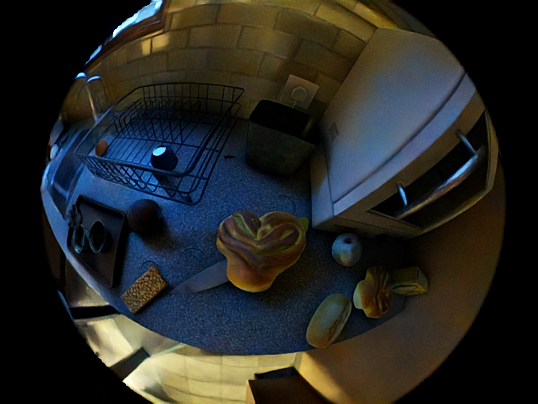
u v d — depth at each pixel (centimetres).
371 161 16.6
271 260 19.4
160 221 22.6
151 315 14.0
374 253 34.2
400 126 11.3
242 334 18.1
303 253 28.6
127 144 26.0
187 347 57.2
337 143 26.1
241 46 21.1
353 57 19.7
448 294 12.7
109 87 15.8
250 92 34.3
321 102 34.7
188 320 16.5
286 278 25.4
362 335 39.1
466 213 14.4
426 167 9.9
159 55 16.9
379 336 30.8
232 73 28.6
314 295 25.0
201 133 35.1
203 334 16.0
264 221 22.9
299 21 13.7
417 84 6.7
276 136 25.3
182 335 14.5
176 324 15.2
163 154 22.1
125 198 21.1
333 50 19.7
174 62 21.4
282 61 25.1
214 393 33.1
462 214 16.3
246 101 37.1
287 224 22.9
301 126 34.5
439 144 6.8
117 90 20.0
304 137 36.2
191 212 25.6
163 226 22.5
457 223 18.1
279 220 22.9
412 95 8.2
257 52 23.1
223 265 22.7
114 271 13.0
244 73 28.8
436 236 26.5
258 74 29.0
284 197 33.3
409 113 9.5
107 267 13.1
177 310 16.7
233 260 19.5
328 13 9.6
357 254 24.4
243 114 41.4
